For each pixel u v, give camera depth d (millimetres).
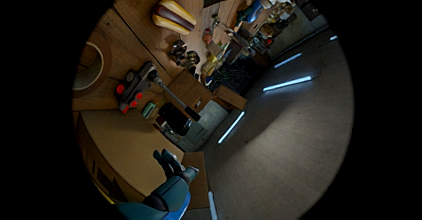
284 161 766
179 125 618
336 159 238
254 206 577
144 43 158
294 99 1262
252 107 2548
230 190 1017
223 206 823
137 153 165
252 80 4124
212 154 2407
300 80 1280
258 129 1657
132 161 134
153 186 124
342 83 417
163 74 349
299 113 1006
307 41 1661
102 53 60
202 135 3704
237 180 1099
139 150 179
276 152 961
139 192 88
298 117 986
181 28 180
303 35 1728
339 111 402
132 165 126
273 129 1310
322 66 867
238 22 265
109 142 112
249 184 895
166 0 85
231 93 526
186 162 287
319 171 336
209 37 471
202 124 3697
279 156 877
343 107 357
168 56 286
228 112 3886
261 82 3269
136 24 101
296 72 1598
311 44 1403
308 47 1505
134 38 123
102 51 58
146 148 208
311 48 1355
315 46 1207
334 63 589
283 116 1288
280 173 695
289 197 401
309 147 594
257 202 600
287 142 914
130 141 174
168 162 119
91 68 65
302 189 361
